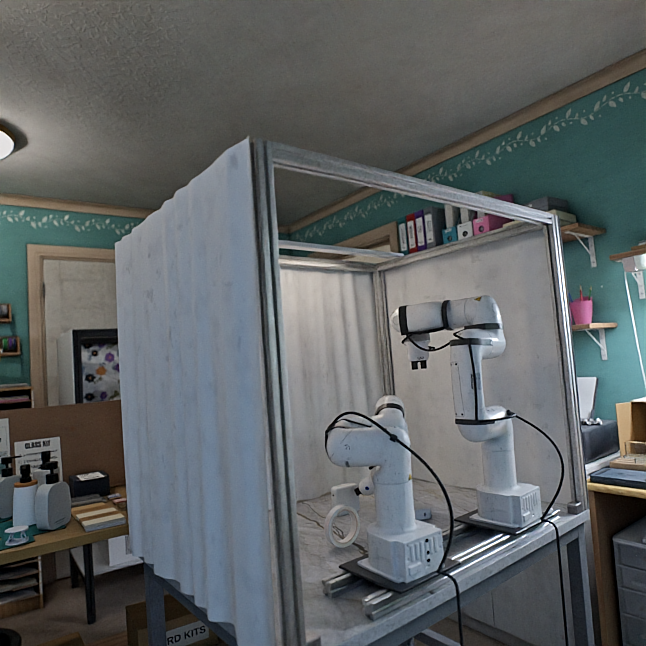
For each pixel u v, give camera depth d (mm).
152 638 1280
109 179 2920
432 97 2259
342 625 858
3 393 2911
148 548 1208
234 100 2164
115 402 2009
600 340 2190
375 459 1003
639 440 1857
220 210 865
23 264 3060
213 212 898
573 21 1774
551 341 1450
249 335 804
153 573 1259
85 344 3093
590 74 2140
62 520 1427
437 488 1706
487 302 1263
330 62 1936
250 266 800
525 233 1505
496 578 1088
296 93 2146
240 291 817
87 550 2465
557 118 2330
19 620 2508
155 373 1138
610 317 2156
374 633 848
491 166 2634
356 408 1880
